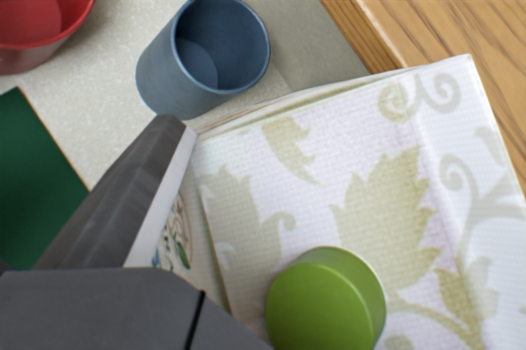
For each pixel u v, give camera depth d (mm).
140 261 74
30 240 374
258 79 406
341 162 109
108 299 54
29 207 381
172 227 136
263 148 116
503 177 89
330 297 97
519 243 89
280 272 111
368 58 225
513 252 90
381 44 217
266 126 116
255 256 113
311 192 110
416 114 104
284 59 504
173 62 385
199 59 481
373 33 217
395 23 220
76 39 439
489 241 95
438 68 97
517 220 88
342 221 107
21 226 375
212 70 483
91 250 69
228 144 119
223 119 158
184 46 478
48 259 83
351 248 106
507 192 89
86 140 416
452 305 100
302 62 489
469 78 91
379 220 105
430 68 99
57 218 386
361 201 106
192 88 389
